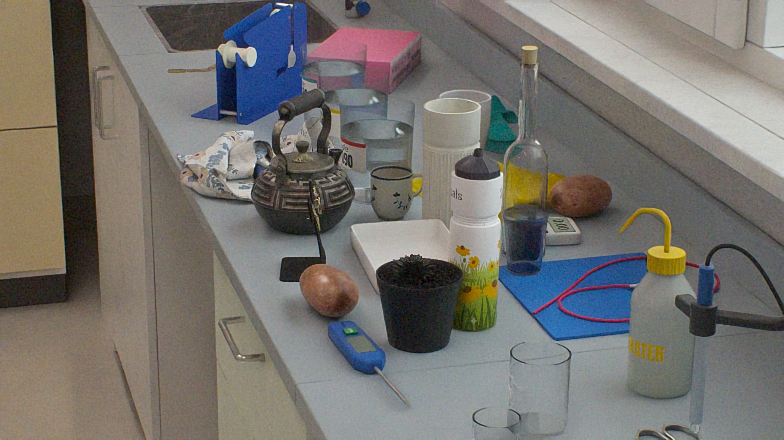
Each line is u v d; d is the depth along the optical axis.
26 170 4.324
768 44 2.415
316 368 2.005
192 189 2.611
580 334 2.095
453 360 2.030
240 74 2.923
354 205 2.548
